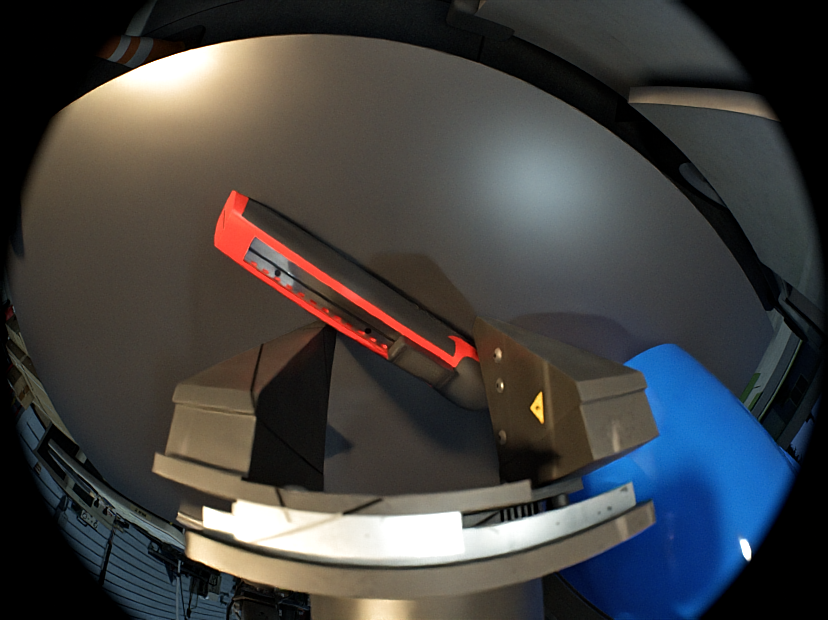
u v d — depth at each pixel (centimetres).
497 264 14.3
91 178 8.0
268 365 7.2
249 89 8.8
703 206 85.8
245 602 22.1
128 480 26.9
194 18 34.3
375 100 10.0
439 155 11.5
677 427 12.1
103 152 7.5
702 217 13.3
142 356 14.9
